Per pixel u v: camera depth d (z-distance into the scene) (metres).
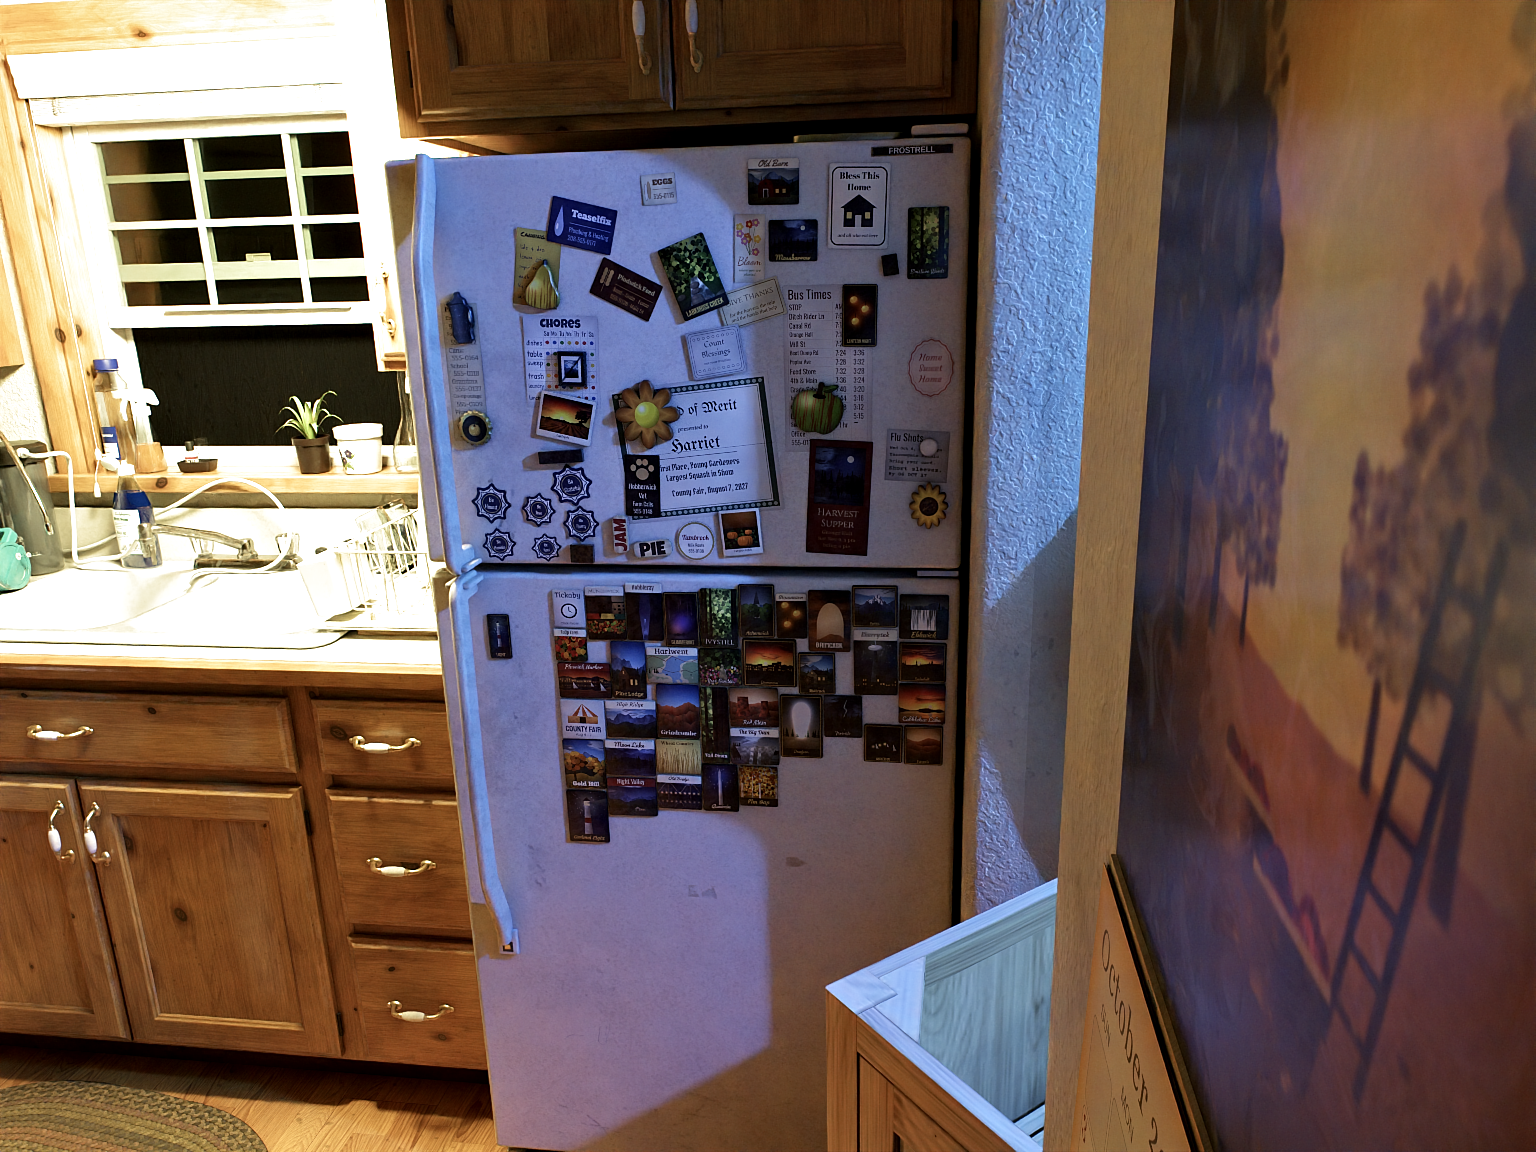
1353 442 0.169
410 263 1.486
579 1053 1.819
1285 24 0.203
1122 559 0.373
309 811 1.931
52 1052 2.263
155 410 2.562
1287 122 0.202
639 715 1.626
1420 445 0.146
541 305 1.470
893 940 1.679
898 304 1.415
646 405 1.489
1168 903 0.289
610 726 1.638
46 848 2.018
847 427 1.468
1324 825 0.179
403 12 1.534
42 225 2.320
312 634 1.937
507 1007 1.813
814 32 1.460
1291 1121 0.193
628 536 1.550
